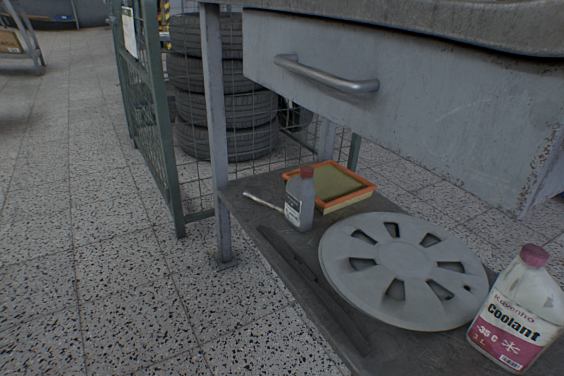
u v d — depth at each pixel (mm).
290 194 809
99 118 2380
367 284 667
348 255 737
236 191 996
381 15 291
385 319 605
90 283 1065
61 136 2086
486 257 1255
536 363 548
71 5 8057
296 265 719
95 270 1116
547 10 186
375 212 894
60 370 804
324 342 927
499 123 244
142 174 1699
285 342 922
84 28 8357
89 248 1208
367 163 1923
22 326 905
